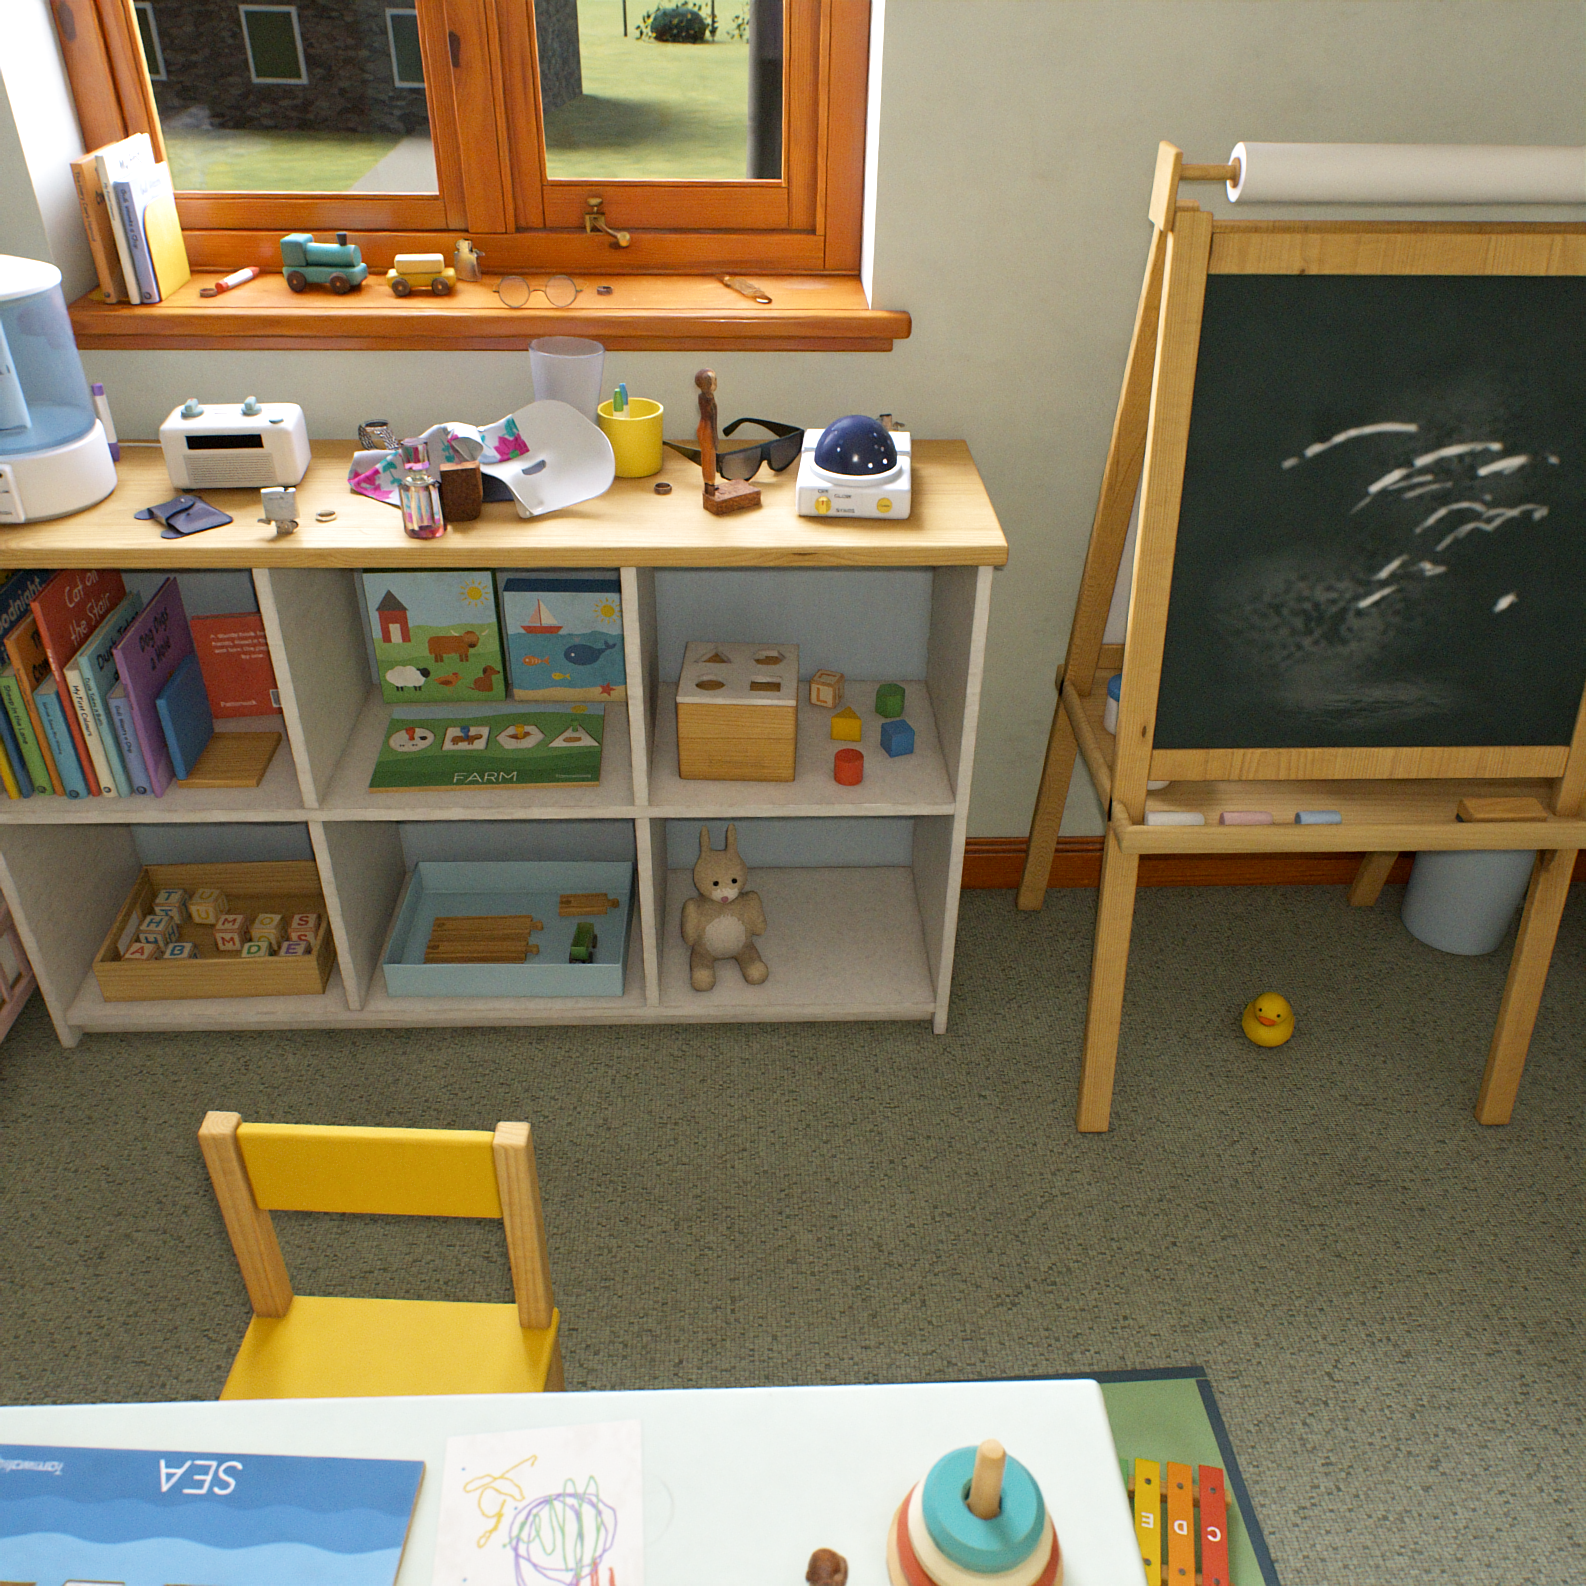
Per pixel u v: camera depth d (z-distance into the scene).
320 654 1.745
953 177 1.675
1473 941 2.124
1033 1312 1.608
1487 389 1.478
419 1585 0.859
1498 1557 1.382
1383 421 1.487
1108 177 1.681
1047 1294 1.629
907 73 1.610
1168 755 1.624
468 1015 1.935
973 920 2.200
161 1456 0.916
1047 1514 0.846
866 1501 0.906
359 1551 0.866
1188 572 1.544
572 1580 0.861
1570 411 1.490
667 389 1.807
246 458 1.617
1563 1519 1.415
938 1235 1.696
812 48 1.759
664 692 1.986
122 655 1.640
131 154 1.707
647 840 1.779
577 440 1.622
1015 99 1.630
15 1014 1.912
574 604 1.877
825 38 1.738
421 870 2.118
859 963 2.021
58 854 1.898
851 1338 1.577
